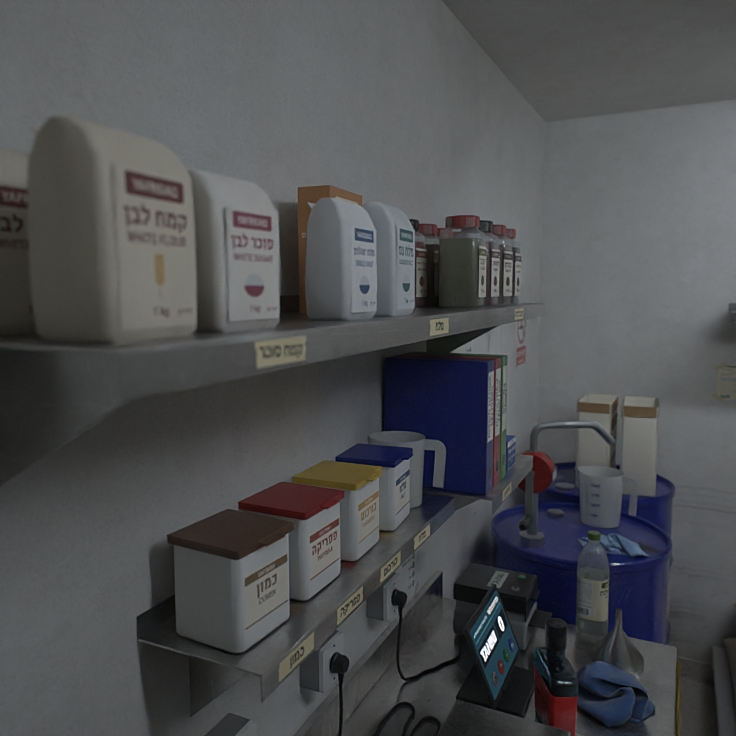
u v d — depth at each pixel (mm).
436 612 1905
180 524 957
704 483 3026
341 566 1110
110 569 843
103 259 482
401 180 1633
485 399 1460
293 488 1079
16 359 634
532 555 2044
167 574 938
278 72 1132
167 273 539
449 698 1511
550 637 1370
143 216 511
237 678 947
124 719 879
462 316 1132
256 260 652
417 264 1426
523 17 1950
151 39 868
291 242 1191
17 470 650
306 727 1292
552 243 3204
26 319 591
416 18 1673
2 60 686
